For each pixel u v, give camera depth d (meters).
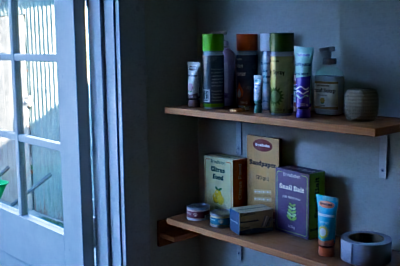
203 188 2.033
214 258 2.029
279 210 1.706
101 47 1.801
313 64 1.676
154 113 1.895
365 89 1.436
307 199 1.624
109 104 1.818
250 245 1.623
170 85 1.928
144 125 1.850
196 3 1.970
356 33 1.573
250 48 1.743
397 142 1.522
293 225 1.671
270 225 1.712
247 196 1.838
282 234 1.685
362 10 1.554
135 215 1.857
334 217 1.495
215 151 1.976
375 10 1.529
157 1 1.865
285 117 1.534
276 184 1.705
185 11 1.942
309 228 1.632
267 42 1.679
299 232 1.656
